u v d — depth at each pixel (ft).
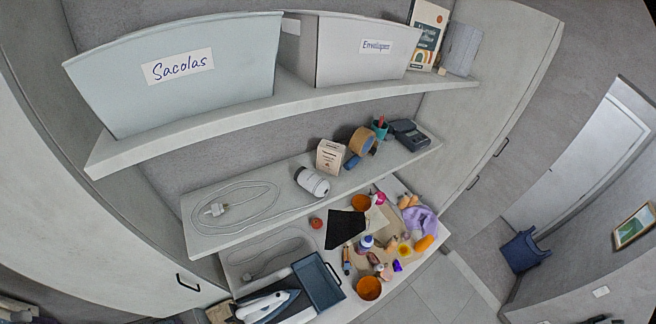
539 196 5.315
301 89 1.057
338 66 1.044
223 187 1.991
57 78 0.448
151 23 0.819
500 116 2.100
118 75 0.481
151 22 0.815
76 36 0.532
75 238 0.689
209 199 1.874
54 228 0.554
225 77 0.766
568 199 4.163
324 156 2.140
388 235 3.308
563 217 4.371
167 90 0.653
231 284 2.476
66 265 0.700
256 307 1.622
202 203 1.828
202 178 1.906
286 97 0.970
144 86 0.579
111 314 2.411
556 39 1.069
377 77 1.283
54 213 0.529
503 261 5.537
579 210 3.748
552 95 2.174
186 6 0.880
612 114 2.185
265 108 0.880
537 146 2.742
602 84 1.219
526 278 4.426
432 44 1.539
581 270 2.202
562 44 1.635
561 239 3.959
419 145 2.662
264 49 0.763
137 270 1.216
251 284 2.175
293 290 2.075
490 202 4.094
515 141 3.178
